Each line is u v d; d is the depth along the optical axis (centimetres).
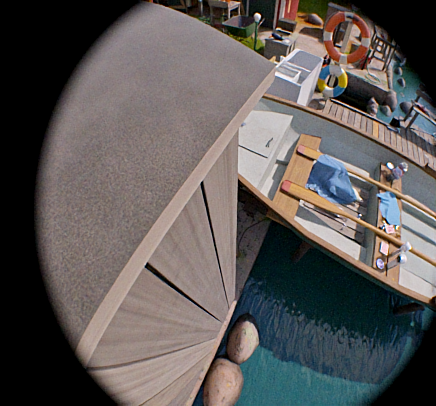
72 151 14.1
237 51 25.6
